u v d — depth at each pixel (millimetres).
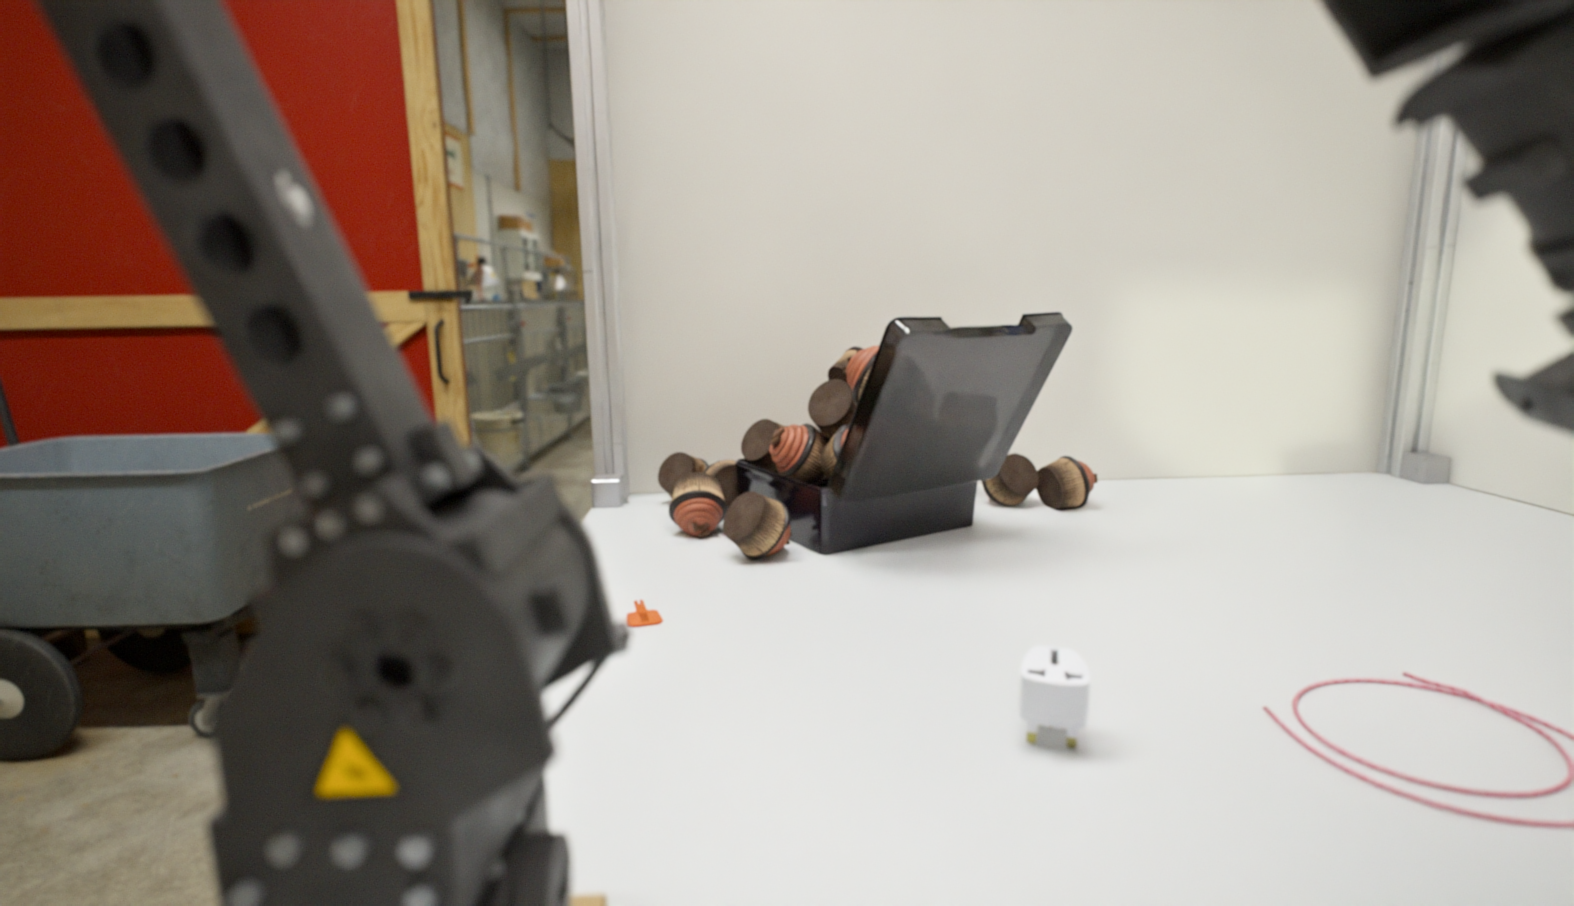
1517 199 237
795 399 1124
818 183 1074
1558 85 212
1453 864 377
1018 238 1099
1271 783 441
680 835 407
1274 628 644
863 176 1075
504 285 10779
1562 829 400
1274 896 359
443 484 245
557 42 12495
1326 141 1096
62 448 2324
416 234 2480
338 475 243
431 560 221
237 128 230
